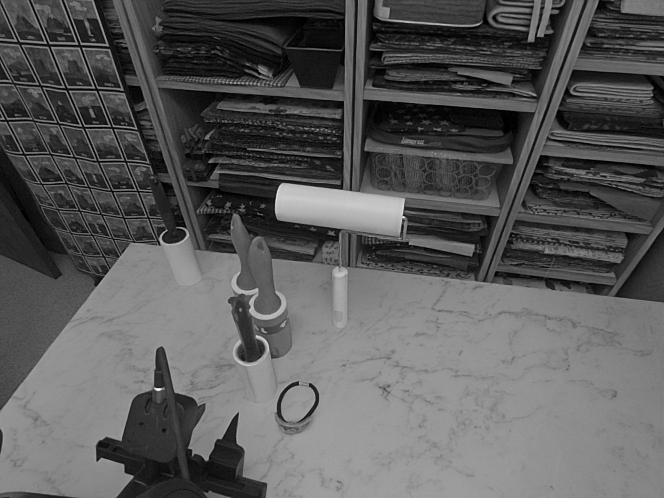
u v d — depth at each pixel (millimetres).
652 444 545
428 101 954
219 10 902
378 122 1161
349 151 1079
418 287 750
